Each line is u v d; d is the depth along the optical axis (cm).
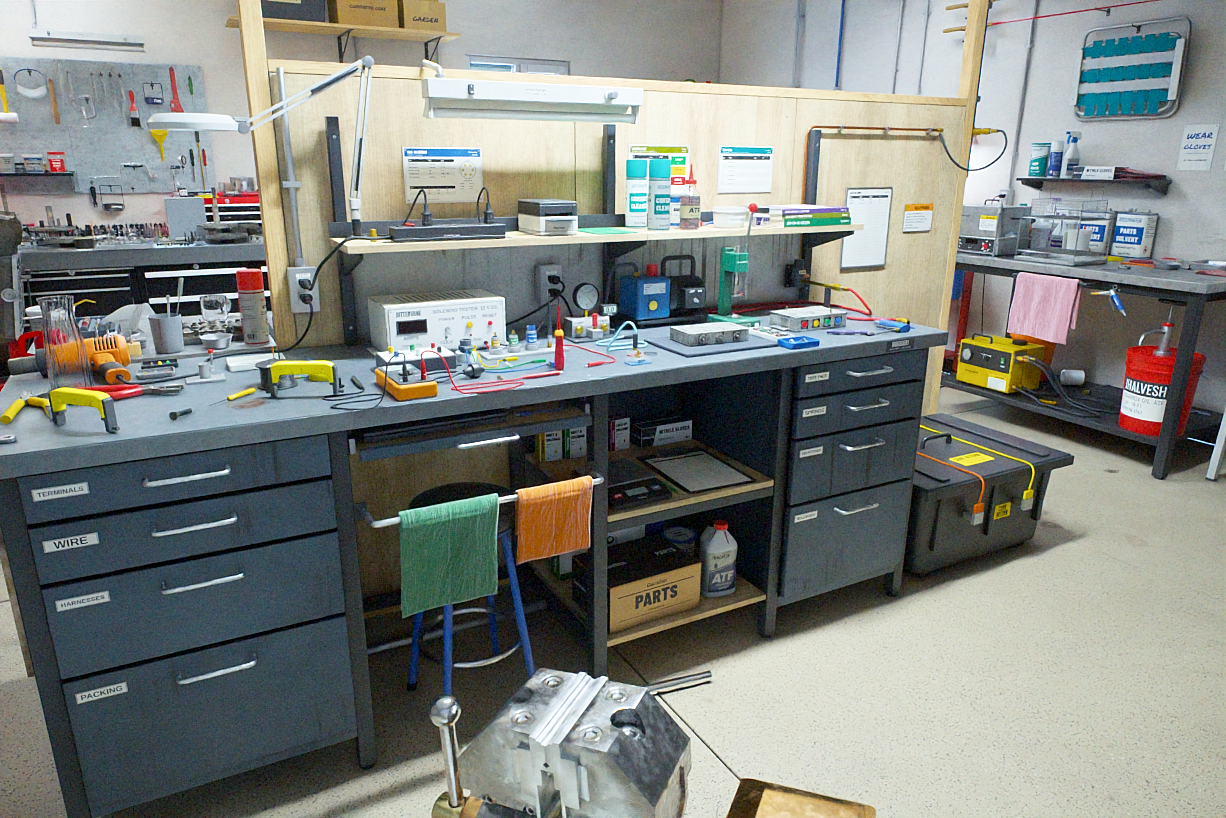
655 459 248.8
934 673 233.0
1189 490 363.9
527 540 188.1
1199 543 313.3
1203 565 296.2
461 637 249.5
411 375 179.1
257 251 517.2
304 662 177.8
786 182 284.8
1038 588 279.7
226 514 162.0
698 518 279.3
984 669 234.9
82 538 150.8
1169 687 227.2
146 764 167.3
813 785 191.0
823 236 283.7
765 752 201.6
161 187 556.6
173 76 540.6
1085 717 214.8
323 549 173.3
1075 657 240.8
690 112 260.0
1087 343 474.6
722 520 241.0
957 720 213.4
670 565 232.1
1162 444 372.0
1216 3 396.2
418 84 219.2
